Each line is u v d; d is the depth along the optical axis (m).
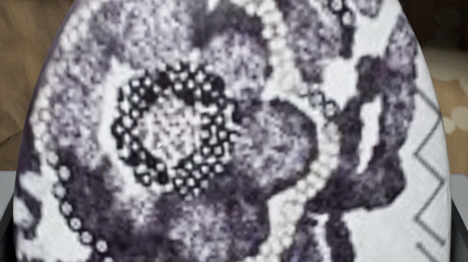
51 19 0.370
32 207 0.119
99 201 0.116
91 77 0.112
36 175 0.118
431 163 0.119
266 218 0.115
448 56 0.233
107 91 0.112
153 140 0.112
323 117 0.112
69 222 0.118
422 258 0.122
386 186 0.117
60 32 0.115
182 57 0.110
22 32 0.393
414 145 0.117
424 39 0.236
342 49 0.111
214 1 0.109
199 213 0.115
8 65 0.417
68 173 0.116
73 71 0.113
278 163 0.113
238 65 0.110
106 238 0.117
